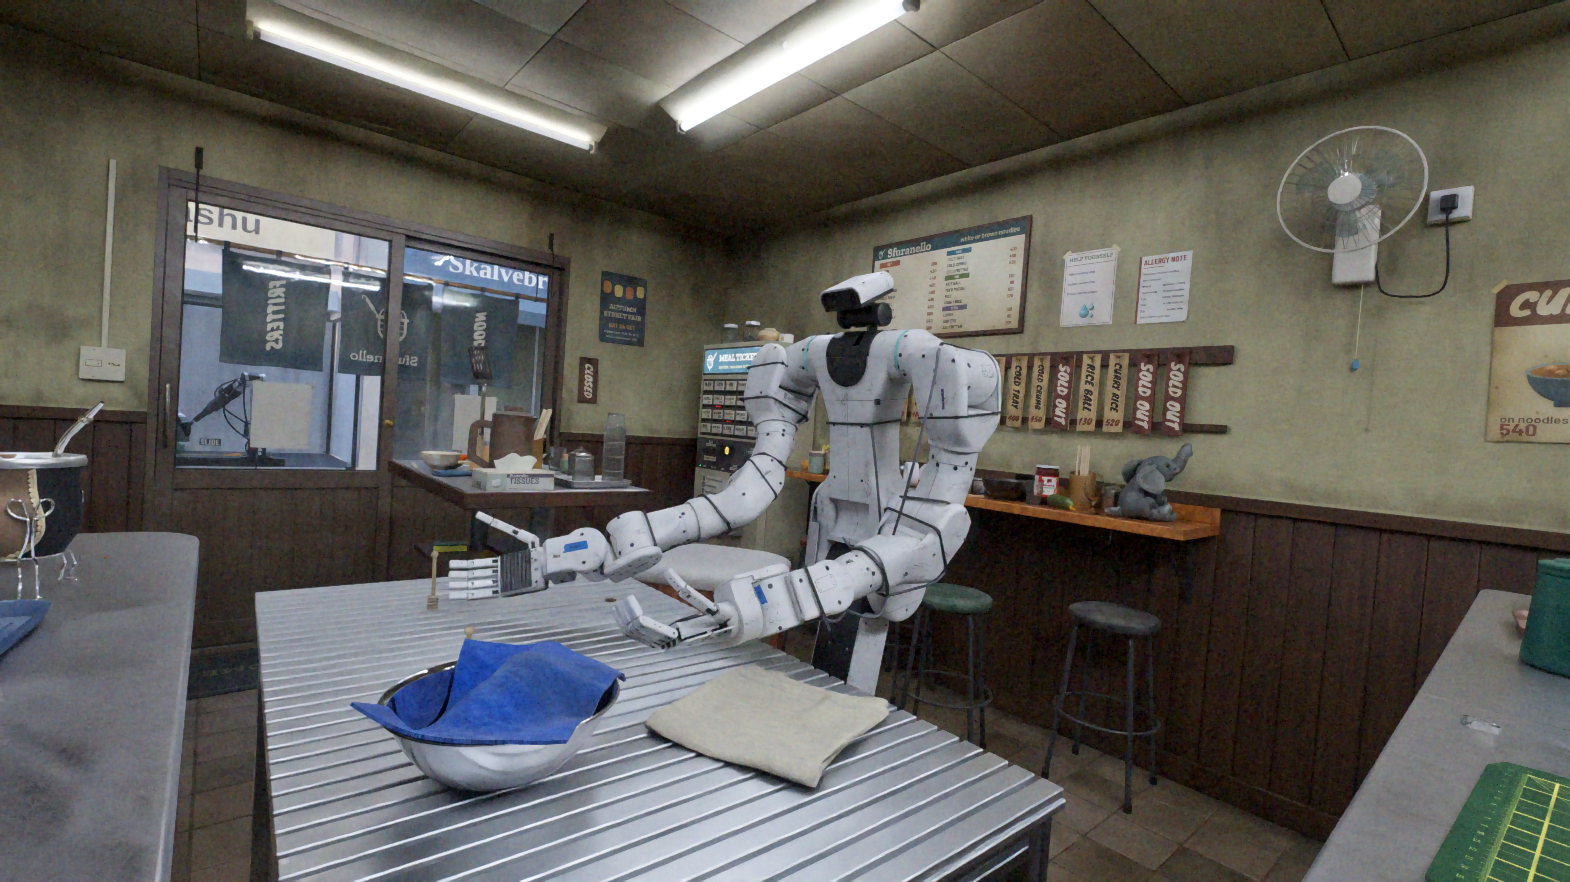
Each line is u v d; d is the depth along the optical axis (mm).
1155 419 2438
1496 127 1804
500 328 3776
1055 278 2750
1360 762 1969
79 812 290
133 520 2702
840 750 800
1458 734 488
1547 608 666
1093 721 2566
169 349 2753
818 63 2288
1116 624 2160
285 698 852
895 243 3390
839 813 685
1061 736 2637
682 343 4335
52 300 2515
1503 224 1788
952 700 2923
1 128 2403
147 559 706
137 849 270
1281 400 2151
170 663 450
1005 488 2569
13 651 450
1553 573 666
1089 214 2651
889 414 1331
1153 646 2413
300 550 3100
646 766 747
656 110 2730
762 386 1445
